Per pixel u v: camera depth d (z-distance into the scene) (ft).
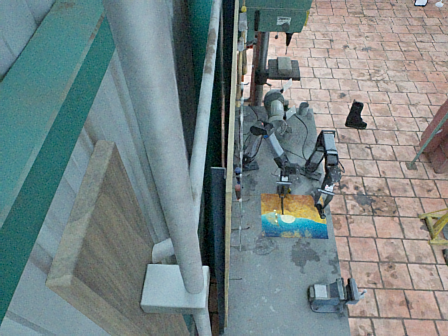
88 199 0.529
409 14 17.288
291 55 14.949
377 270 9.087
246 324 5.359
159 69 0.302
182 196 0.476
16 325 1.134
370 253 9.376
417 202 10.433
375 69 14.497
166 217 0.534
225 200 2.110
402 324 8.284
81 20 1.220
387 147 11.783
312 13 17.181
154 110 0.338
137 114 0.354
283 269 5.911
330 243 6.229
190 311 0.842
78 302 0.511
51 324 1.343
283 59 8.480
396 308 8.503
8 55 1.055
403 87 13.796
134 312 0.778
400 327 8.234
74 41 1.141
